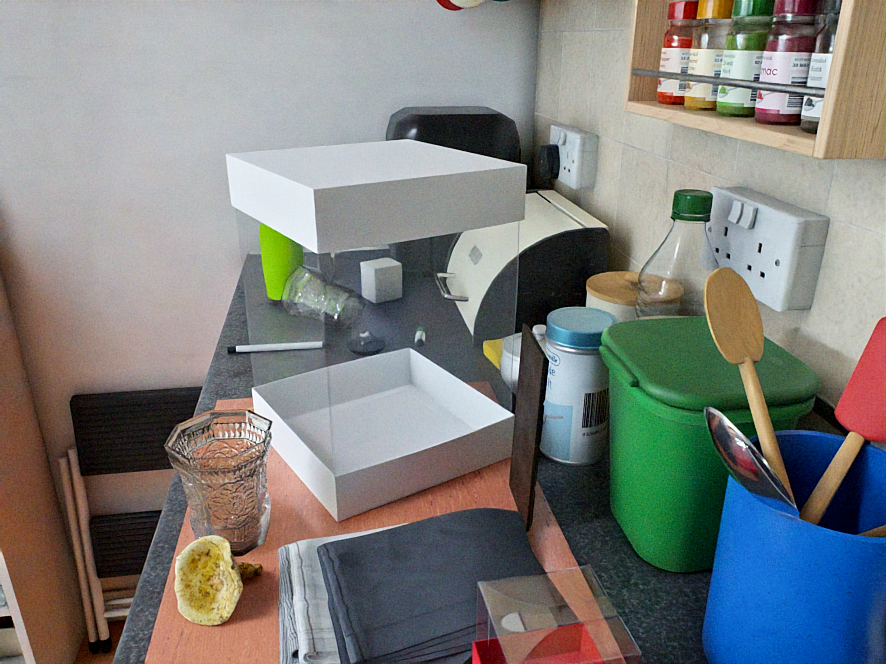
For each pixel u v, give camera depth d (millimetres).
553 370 721
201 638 523
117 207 1386
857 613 415
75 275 1422
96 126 1325
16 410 1418
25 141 1314
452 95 1413
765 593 440
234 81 1336
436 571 550
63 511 1618
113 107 1317
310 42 1332
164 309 1479
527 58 1410
